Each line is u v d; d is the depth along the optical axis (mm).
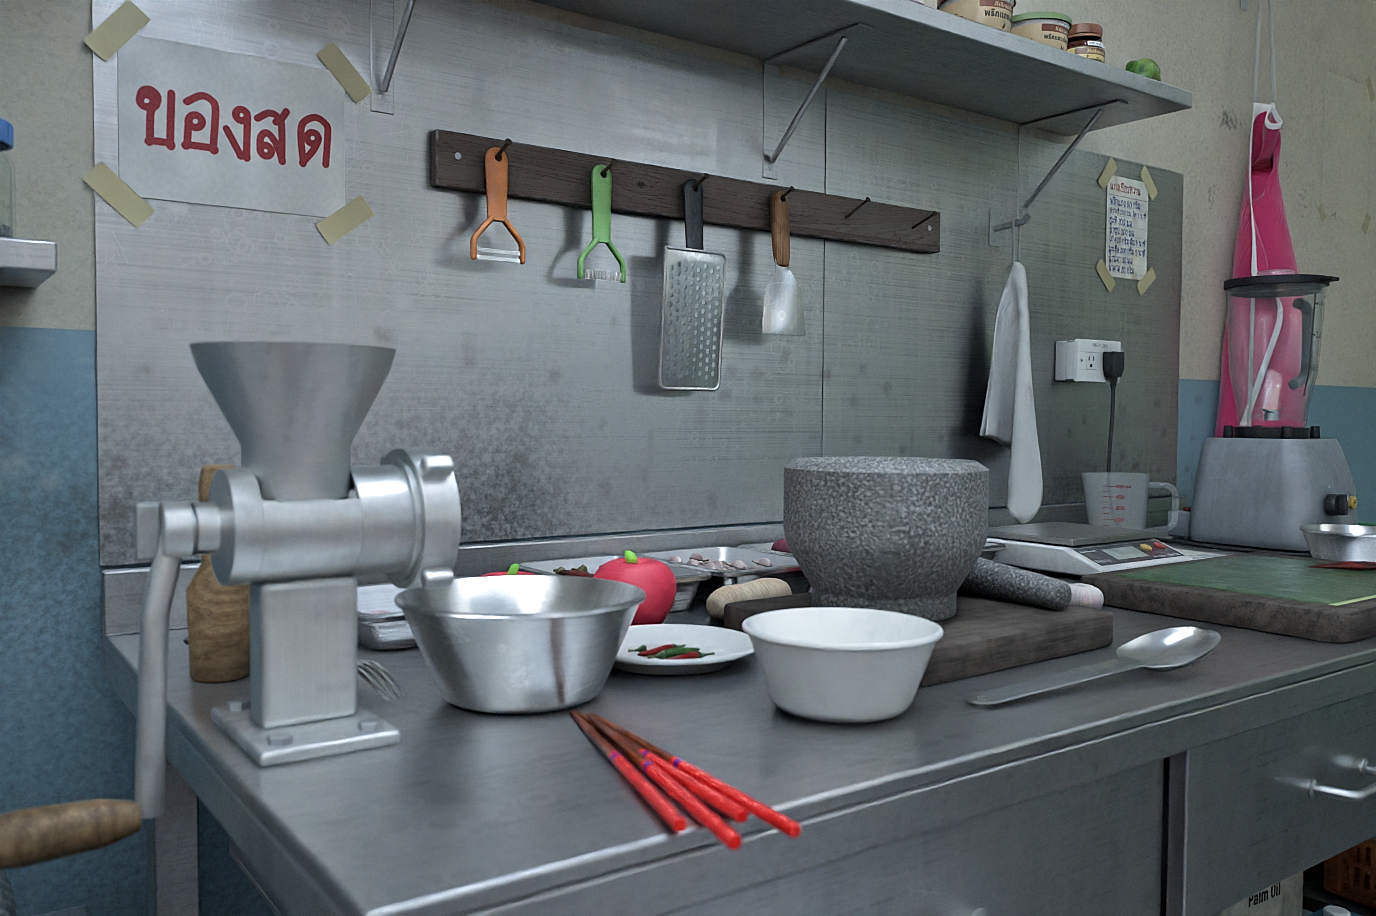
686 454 1411
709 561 1343
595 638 751
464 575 1214
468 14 1217
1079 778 740
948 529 910
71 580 1013
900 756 671
